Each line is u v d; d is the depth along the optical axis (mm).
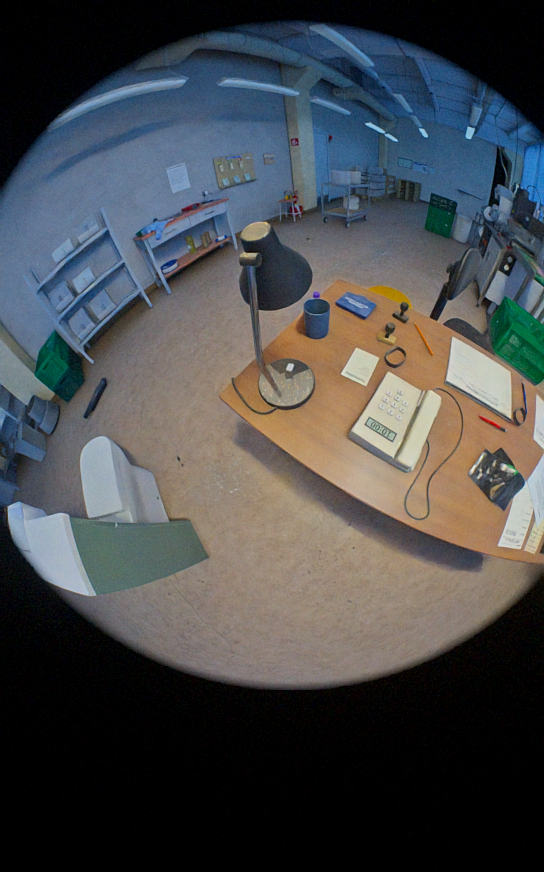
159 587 497
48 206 596
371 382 519
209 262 2692
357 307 674
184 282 2424
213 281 2317
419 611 316
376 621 353
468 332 939
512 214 988
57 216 783
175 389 1432
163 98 673
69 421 1244
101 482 589
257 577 648
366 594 515
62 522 166
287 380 519
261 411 490
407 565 587
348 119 3006
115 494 566
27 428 801
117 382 1515
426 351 560
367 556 683
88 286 1440
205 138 1606
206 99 1060
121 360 1684
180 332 1817
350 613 437
